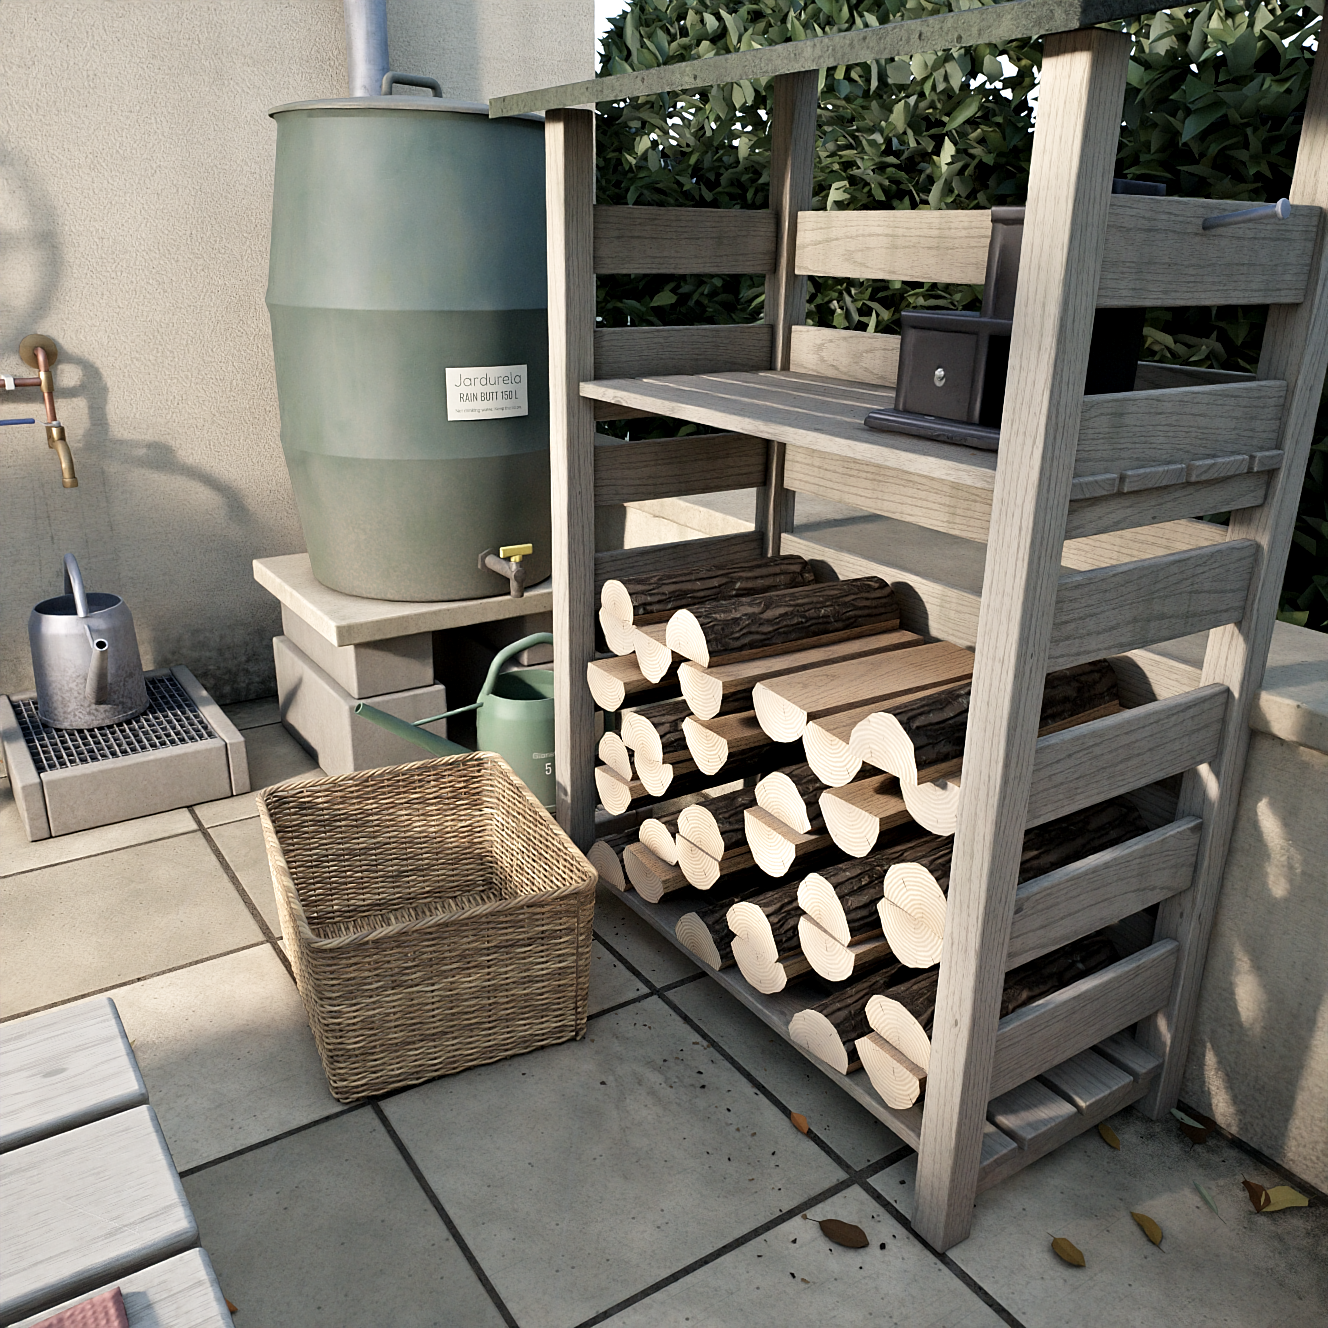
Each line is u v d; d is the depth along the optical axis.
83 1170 0.348
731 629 1.433
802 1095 1.444
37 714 2.267
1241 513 1.184
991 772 1.040
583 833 1.786
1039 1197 1.296
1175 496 1.076
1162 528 1.279
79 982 1.632
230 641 2.554
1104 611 1.063
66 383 2.235
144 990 1.616
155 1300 0.306
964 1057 1.135
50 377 2.170
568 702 1.701
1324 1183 1.303
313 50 2.304
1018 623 0.985
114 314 2.246
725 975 1.520
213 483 2.438
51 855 1.958
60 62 2.083
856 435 1.175
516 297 1.966
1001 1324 1.143
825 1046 1.355
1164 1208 1.284
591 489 1.616
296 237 1.925
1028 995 1.287
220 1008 1.581
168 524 2.412
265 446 2.475
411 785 1.763
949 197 2.040
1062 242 0.885
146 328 2.284
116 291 2.236
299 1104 1.411
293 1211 1.257
